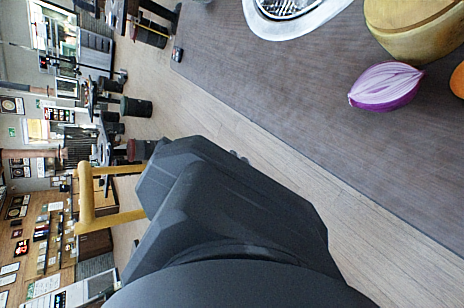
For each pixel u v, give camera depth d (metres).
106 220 1.294
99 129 3.064
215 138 1.828
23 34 4.979
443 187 0.253
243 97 0.534
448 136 0.249
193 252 0.058
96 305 4.647
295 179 1.186
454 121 0.246
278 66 0.444
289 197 0.111
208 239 0.059
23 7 4.767
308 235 0.091
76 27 5.339
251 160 1.472
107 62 5.775
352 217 0.948
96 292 4.851
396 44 0.212
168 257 0.062
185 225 0.057
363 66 0.317
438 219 0.256
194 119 2.130
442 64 0.253
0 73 5.138
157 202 0.102
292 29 0.413
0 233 5.634
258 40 0.491
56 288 4.975
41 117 6.051
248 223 0.071
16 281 4.872
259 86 0.489
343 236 0.980
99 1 3.314
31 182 6.867
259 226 0.074
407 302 0.808
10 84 3.631
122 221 1.356
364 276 0.915
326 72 0.362
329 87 0.357
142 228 3.656
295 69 0.411
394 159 0.287
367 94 0.274
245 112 0.528
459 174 0.243
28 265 5.187
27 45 5.107
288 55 0.424
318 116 0.374
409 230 0.796
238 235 0.059
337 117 0.347
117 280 5.217
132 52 4.214
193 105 2.148
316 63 0.376
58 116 6.056
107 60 5.749
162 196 0.100
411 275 0.796
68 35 5.479
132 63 4.218
